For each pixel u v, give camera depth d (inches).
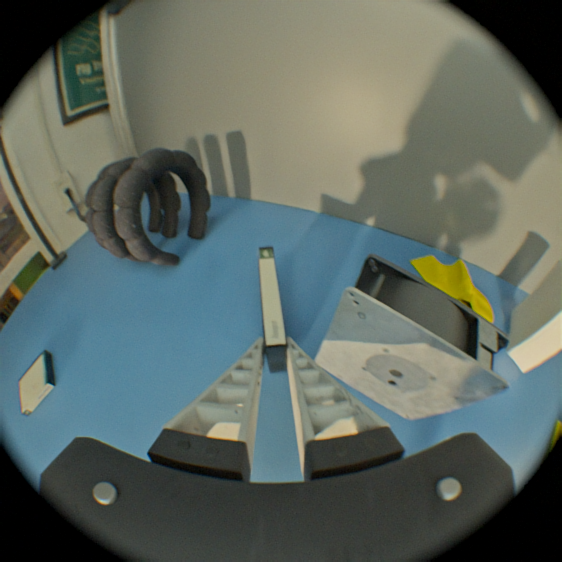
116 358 6.89
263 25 5.46
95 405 5.07
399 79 5.84
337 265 10.91
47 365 5.26
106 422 4.69
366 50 5.25
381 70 5.91
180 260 11.55
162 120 13.52
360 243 12.33
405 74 5.41
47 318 7.85
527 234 6.31
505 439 2.59
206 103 11.30
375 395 5.62
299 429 2.34
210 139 13.85
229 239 12.84
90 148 16.28
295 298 9.41
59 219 15.86
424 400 3.90
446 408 3.37
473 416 4.26
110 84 9.20
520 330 5.30
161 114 12.99
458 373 2.66
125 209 6.84
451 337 2.77
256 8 4.30
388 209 12.27
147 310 8.92
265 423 5.62
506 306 7.81
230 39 6.62
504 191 6.25
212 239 12.93
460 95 4.44
